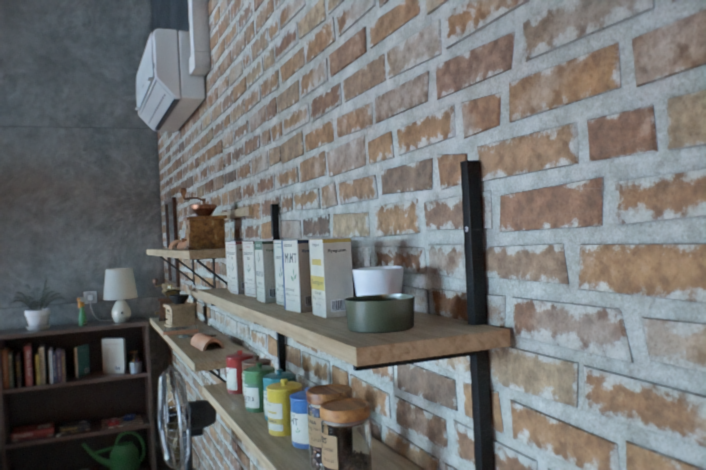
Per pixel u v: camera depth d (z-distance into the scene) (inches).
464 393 40.97
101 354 179.81
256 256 58.59
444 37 41.48
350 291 44.63
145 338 175.43
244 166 91.84
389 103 48.74
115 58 182.81
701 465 25.45
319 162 63.45
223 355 90.43
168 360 186.90
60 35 177.56
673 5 25.67
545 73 32.56
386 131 49.81
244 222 93.96
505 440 37.39
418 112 45.05
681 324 25.84
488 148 37.47
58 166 176.85
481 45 37.79
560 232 32.31
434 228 43.47
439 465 44.60
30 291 173.78
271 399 55.37
